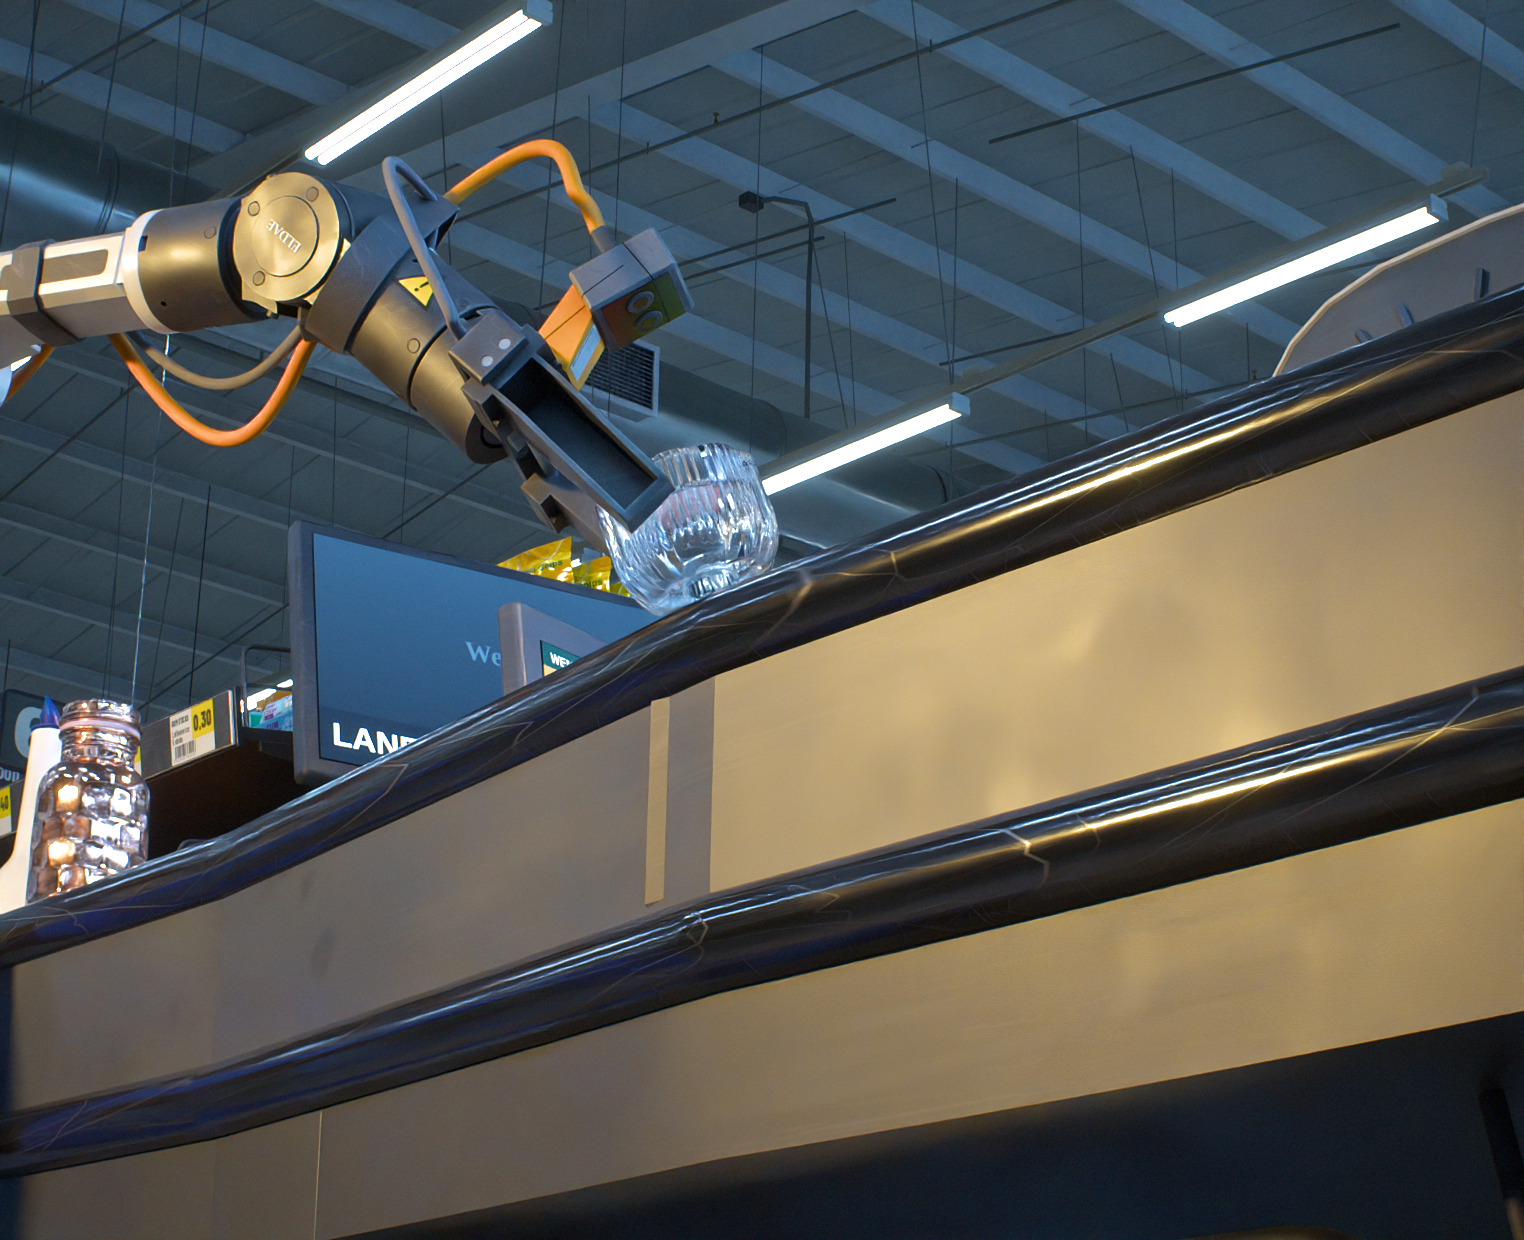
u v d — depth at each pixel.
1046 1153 0.833
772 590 0.878
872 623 0.853
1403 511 0.710
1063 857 0.759
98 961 1.251
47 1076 1.262
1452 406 0.704
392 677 2.294
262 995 1.129
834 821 0.843
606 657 0.945
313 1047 1.062
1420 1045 0.687
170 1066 1.181
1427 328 0.710
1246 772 0.717
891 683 0.839
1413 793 0.681
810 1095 0.827
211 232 1.254
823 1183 0.891
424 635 2.335
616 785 0.938
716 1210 0.949
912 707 0.830
